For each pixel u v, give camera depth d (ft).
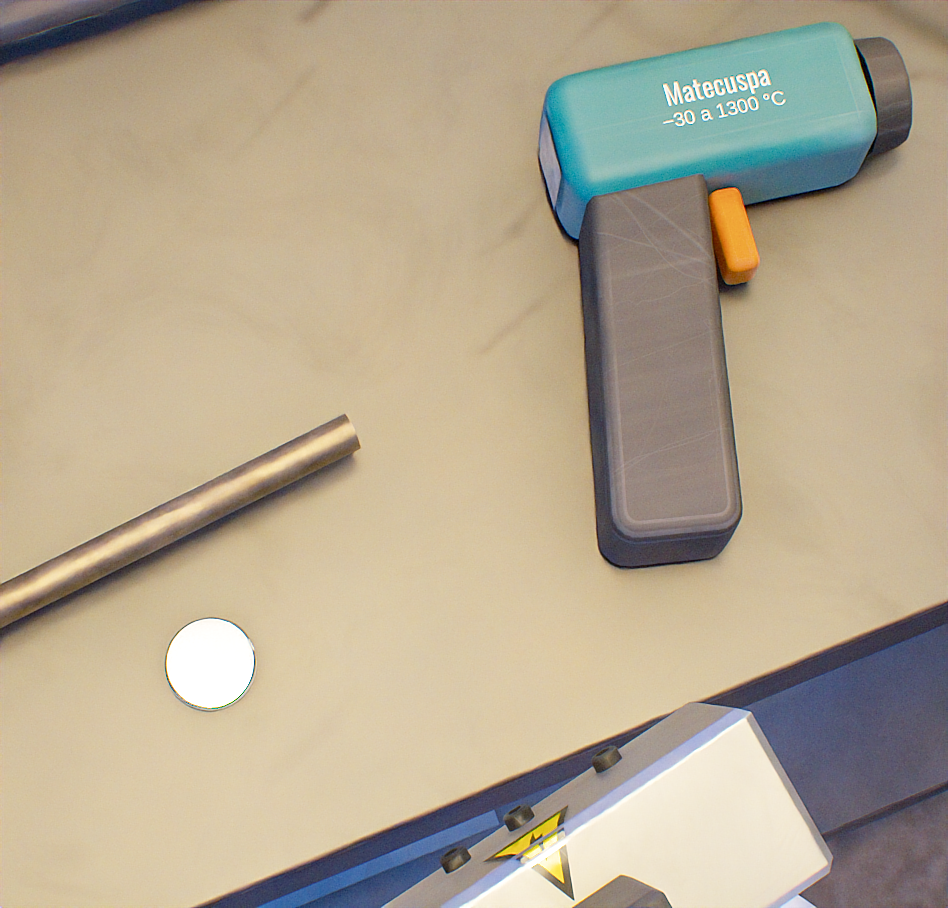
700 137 2.021
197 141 2.134
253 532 2.009
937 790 3.823
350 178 2.129
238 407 2.047
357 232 2.111
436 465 2.038
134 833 1.915
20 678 1.954
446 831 3.697
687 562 2.019
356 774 1.941
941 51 2.206
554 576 2.009
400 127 2.150
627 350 1.965
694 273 1.991
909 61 2.201
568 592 2.005
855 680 3.827
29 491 2.011
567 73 2.178
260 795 1.931
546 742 1.959
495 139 2.150
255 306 2.081
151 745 1.941
